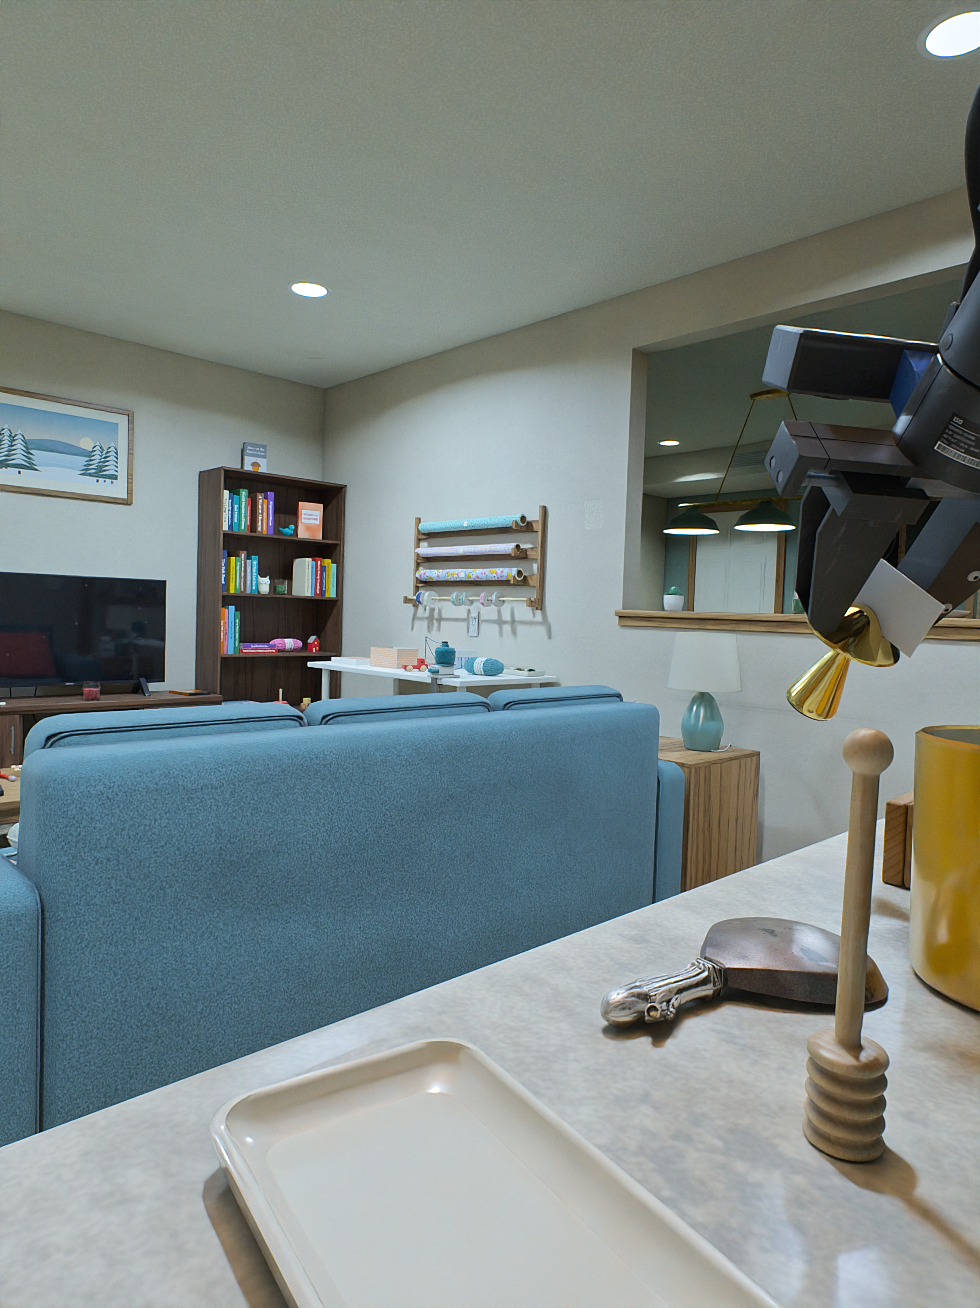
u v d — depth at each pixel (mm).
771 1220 190
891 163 2498
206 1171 200
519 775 2055
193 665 4797
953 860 300
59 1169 198
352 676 5084
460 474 4354
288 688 5209
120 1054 1413
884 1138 222
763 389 4976
